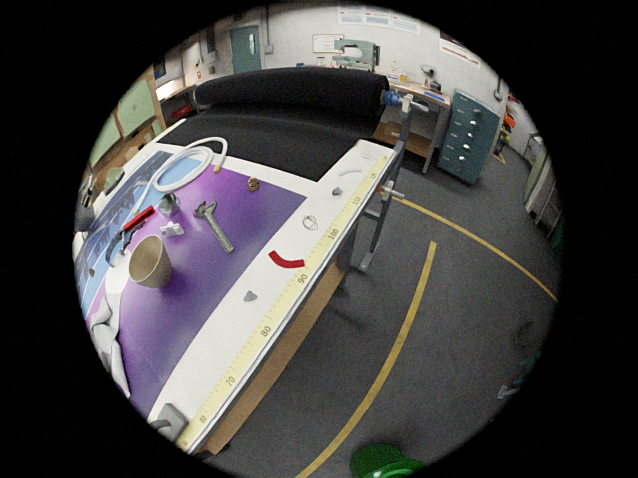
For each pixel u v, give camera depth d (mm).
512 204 1745
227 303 305
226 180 478
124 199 494
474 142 1428
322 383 936
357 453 626
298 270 338
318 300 966
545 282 1097
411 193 1729
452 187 1814
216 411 201
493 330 990
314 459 633
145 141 1606
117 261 332
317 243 367
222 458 547
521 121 2270
